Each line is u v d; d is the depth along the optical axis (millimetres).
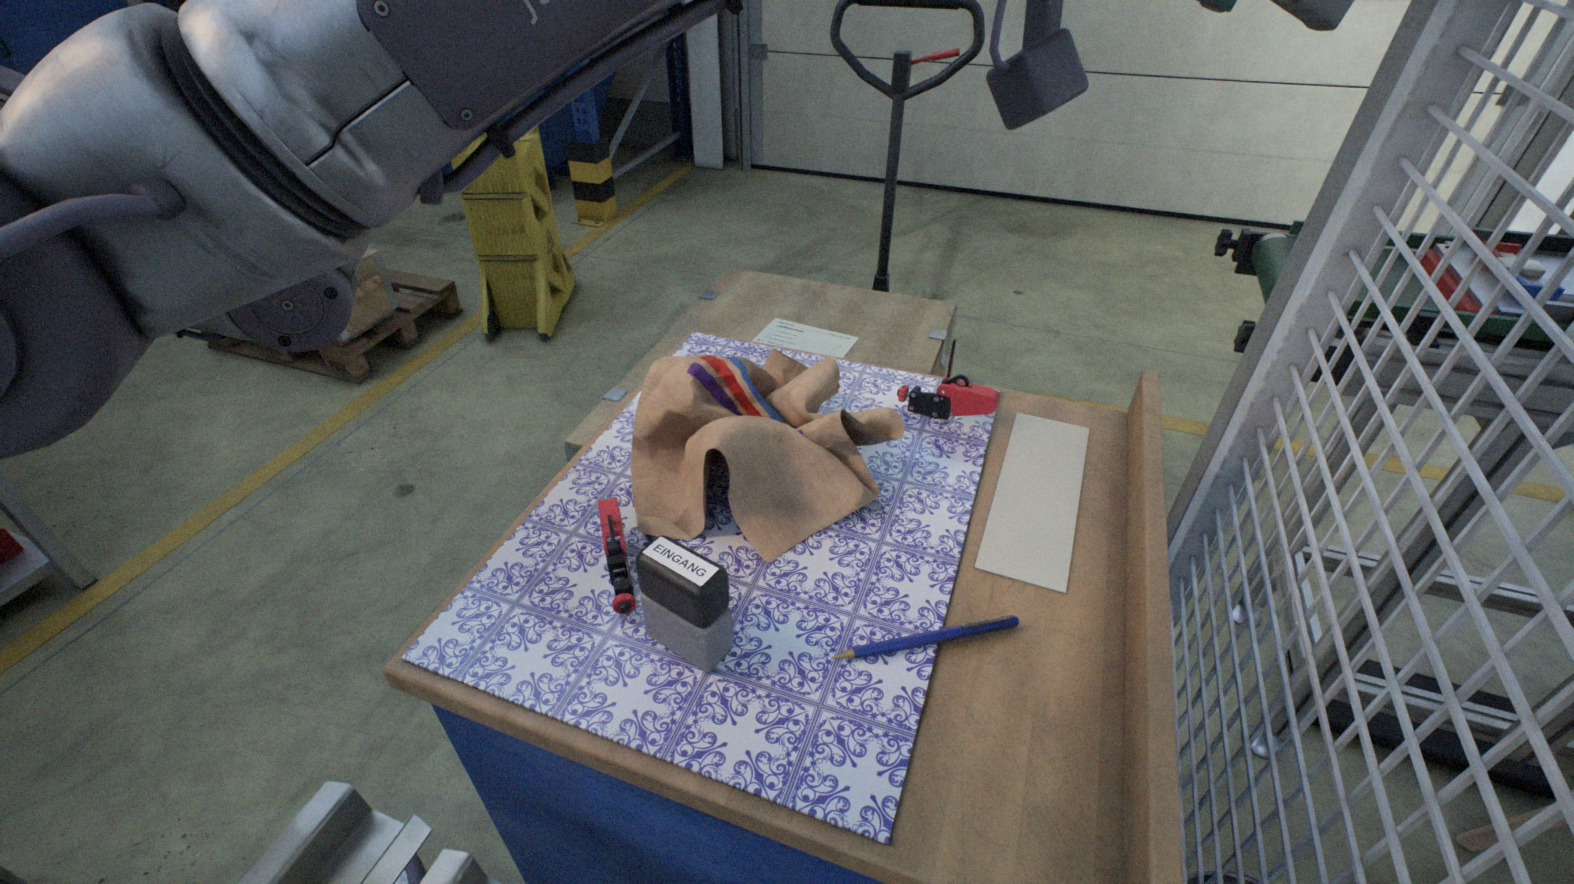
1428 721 421
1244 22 3271
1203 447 915
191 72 191
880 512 638
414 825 524
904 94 1943
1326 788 1505
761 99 4256
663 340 1678
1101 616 551
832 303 1802
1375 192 632
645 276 3401
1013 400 770
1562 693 338
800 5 3887
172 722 1667
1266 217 3679
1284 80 3339
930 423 736
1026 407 760
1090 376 2699
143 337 234
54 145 187
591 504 652
